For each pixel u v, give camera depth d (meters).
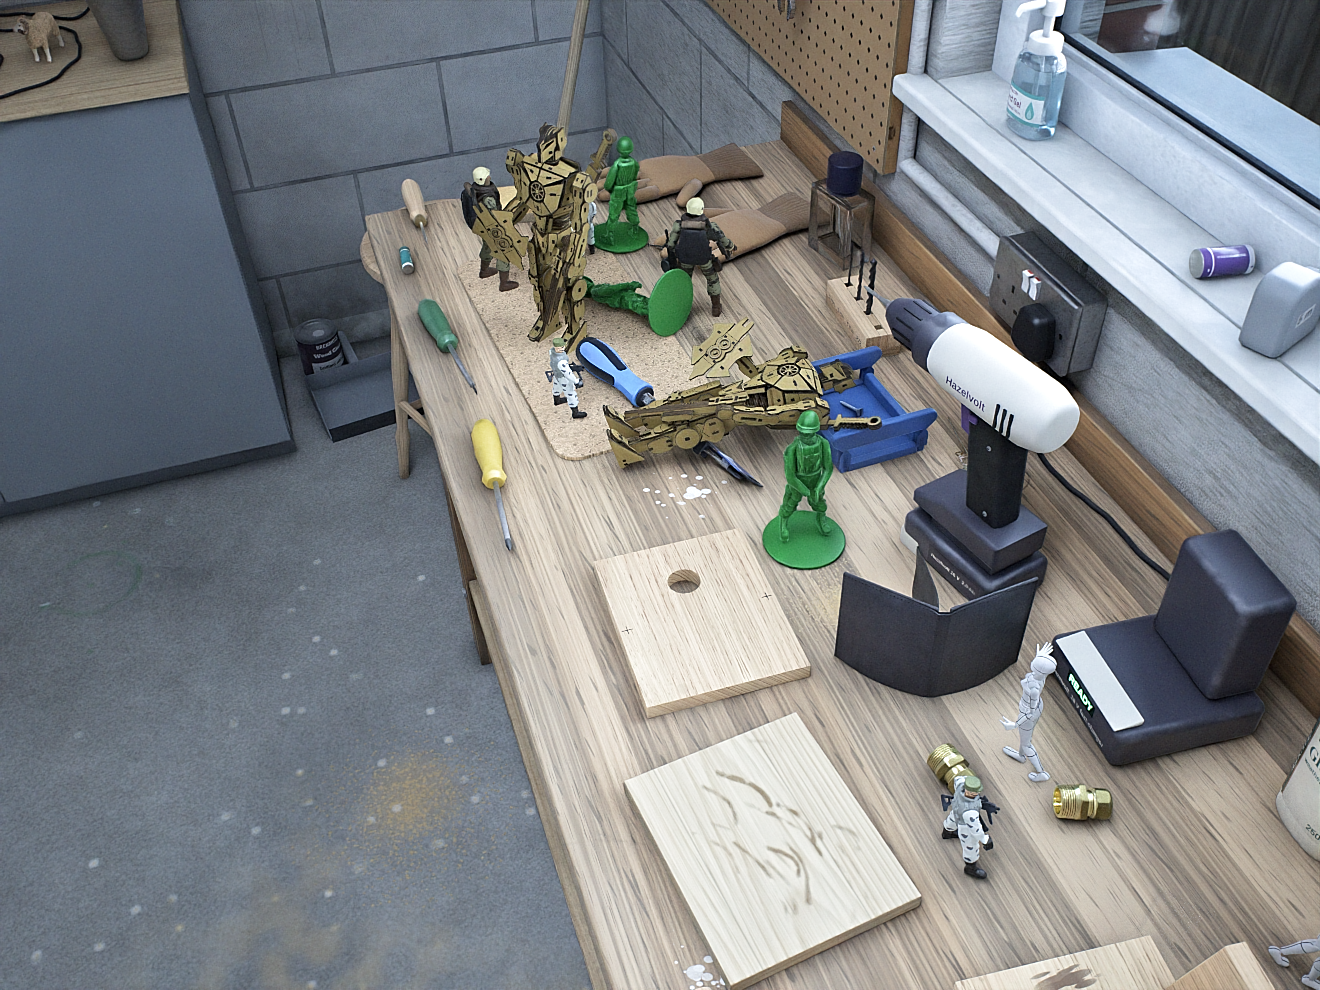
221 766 2.122
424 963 1.846
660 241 1.618
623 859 0.958
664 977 0.886
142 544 2.540
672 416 1.261
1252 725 1.010
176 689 2.252
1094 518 1.229
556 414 1.368
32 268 2.233
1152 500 1.184
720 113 2.141
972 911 0.918
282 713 2.204
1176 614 1.019
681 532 1.229
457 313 1.532
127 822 2.043
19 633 2.364
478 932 1.881
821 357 1.443
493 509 1.262
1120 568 1.177
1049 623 1.127
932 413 1.281
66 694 2.249
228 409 2.552
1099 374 1.249
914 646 1.029
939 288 1.493
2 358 2.322
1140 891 0.926
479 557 1.210
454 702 2.213
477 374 1.436
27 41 2.123
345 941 1.876
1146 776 1.002
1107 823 0.970
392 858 1.980
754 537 1.221
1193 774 1.002
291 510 2.606
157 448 2.556
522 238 1.385
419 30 2.626
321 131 2.695
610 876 0.947
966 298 1.436
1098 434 1.245
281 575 2.463
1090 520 1.227
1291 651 1.048
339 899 1.928
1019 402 1.000
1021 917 0.913
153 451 2.558
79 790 2.093
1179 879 0.933
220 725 2.188
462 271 1.596
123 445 2.525
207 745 2.156
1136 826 0.968
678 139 2.406
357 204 2.830
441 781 2.087
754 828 0.958
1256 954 0.887
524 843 1.994
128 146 2.152
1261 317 0.986
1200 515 1.142
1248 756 1.014
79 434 2.477
